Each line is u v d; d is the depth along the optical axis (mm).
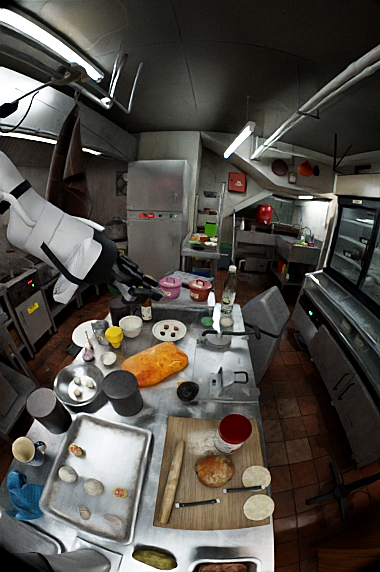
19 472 162
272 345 1303
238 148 2368
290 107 1203
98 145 1475
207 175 3308
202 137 2555
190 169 2350
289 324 2407
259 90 1038
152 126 2081
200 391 623
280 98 1091
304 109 710
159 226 2193
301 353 1887
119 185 2616
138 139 2357
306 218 3502
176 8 232
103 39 375
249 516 202
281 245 3401
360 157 1669
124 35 388
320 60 458
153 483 303
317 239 3032
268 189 3313
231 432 365
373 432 615
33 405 334
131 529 148
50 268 1677
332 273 1824
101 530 123
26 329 1318
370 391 832
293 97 1014
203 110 1585
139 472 322
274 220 4275
